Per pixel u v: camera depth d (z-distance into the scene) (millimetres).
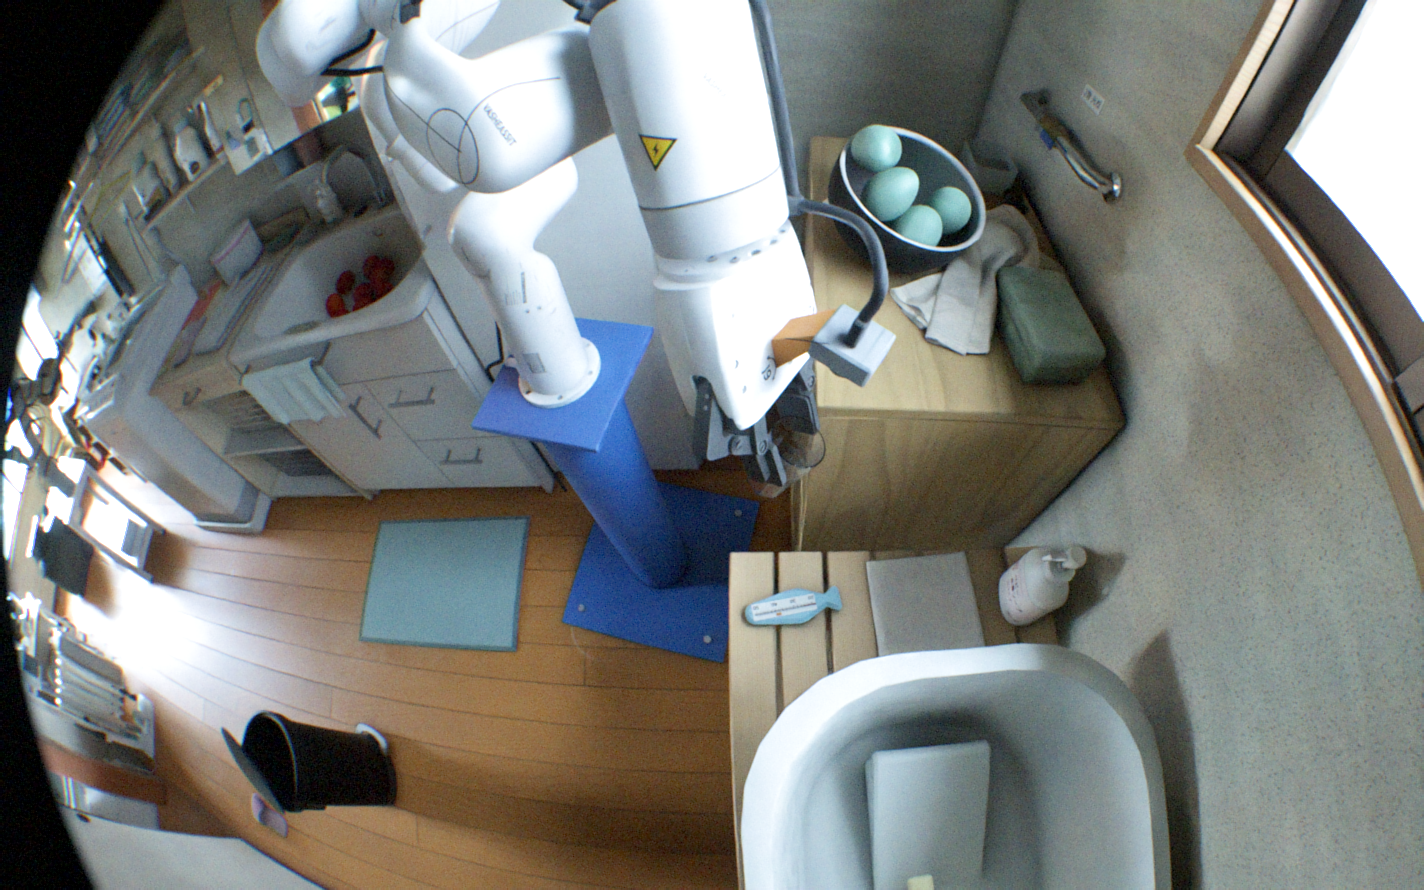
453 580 1230
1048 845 557
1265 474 389
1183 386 499
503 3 340
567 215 675
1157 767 443
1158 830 413
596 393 656
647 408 1163
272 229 713
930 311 609
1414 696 212
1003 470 689
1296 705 331
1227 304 417
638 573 1234
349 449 1013
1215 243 418
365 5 113
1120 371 615
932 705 560
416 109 138
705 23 146
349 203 797
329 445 976
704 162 192
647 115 171
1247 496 413
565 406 640
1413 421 243
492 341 885
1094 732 499
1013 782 621
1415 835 172
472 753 1049
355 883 756
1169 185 467
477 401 957
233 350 575
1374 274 275
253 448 912
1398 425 243
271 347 603
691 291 238
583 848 1009
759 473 360
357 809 869
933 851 546
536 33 397
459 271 712
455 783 1000
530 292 485
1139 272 552
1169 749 496
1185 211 452
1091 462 693
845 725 508
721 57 161
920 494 737
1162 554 542
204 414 753
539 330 534
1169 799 479
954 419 573
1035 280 595
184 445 688
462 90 133
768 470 364
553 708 1151
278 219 702
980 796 558
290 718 904
